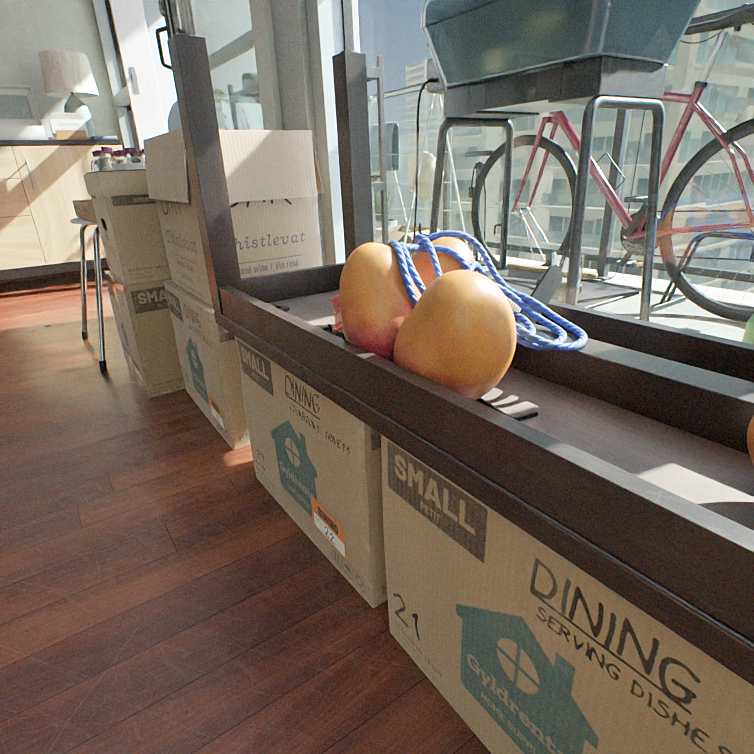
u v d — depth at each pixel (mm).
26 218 2730
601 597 344
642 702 337
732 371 506
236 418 1091
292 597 725
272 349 705
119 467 1069
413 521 531
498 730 496
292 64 1235
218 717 569
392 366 483
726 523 260
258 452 947
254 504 931
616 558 308
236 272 865
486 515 426
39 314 2324
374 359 502
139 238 1264
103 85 3099
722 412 415
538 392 531
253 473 1027
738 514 340
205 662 634
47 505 954
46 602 734
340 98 902
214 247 831
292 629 674
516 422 370
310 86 1221
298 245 1089
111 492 985
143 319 1323
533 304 600
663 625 309
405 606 600
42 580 775
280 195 1019
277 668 622
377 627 672
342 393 558
